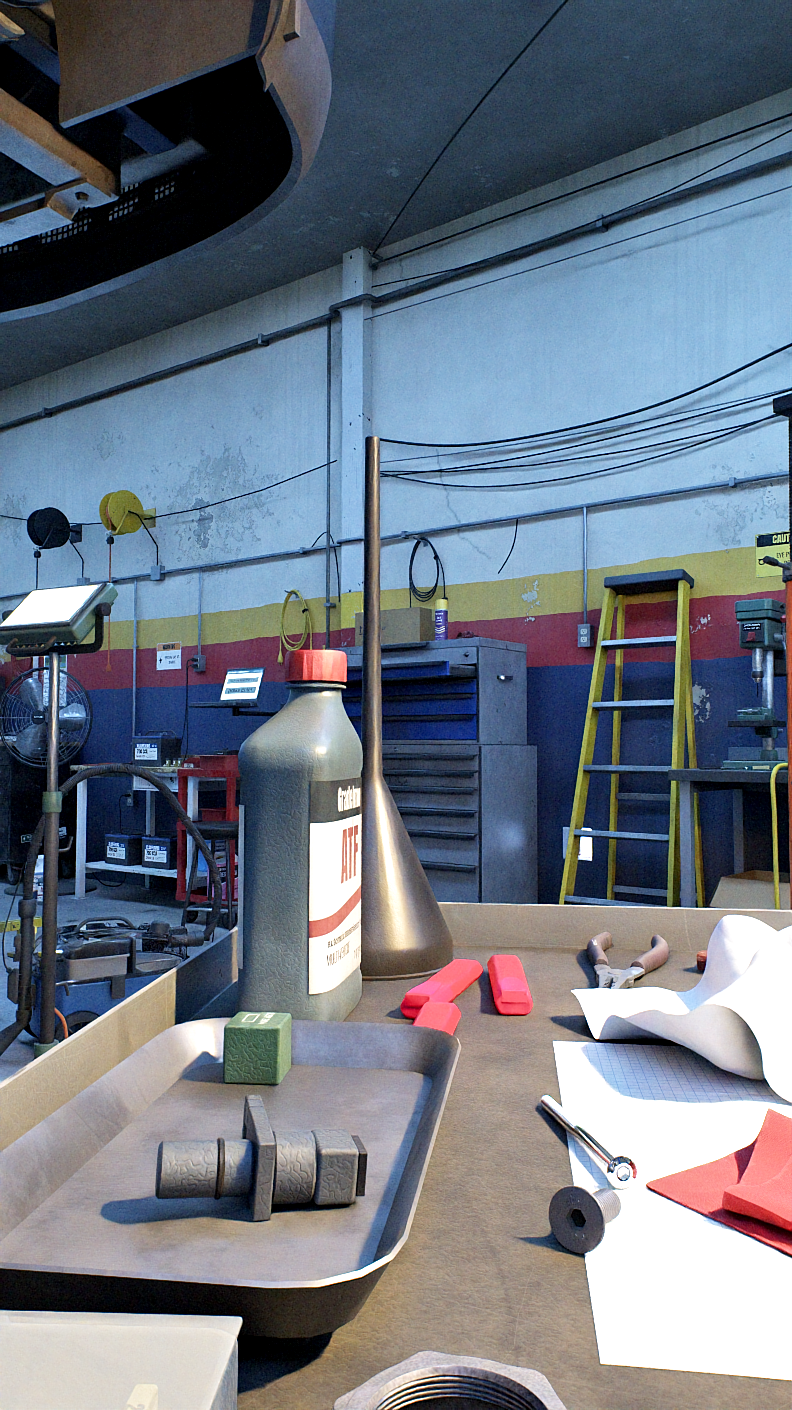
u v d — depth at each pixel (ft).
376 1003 2.143
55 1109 1.444
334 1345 0.931
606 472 17.035
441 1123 1.467
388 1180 1.180
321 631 20.824
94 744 25.317
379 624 2.580
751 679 15.442
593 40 14.389
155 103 6.266
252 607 22.078
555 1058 1.773
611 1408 0.847
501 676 16.735
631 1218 1.177
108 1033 1.631
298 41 5.029
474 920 2.779
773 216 15.516
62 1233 1.056
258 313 22.273
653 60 14.805
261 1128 1.124
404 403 19.711
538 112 15.964
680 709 15.222
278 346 21.864
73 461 26.257
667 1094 1.592
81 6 5.405
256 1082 1.507
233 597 22.454
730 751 15.471
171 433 23.928
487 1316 0.978
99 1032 1.595
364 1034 1.613
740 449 15.676
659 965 2.486
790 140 15.412
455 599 18.814
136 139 6.366
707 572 15.917
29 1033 11.396
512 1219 1.174
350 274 20.282
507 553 18.161
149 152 6.504
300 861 1.881
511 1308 0.991
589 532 17.186
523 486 18.009
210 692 22.801
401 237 19.790
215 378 23.055
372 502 2.584
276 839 1.890
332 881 1.912
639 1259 1.085
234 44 4.949
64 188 5.836
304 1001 1.870
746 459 15.614
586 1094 1.589
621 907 2.736
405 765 17.080
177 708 23.465
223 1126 1.345
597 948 2.507
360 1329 0.956
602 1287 1.029
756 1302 1.006
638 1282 1.039
